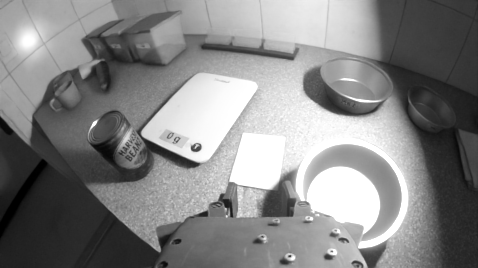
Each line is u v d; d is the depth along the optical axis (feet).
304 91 1.383
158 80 1.732
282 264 0.224
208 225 0.342
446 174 0.796
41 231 3.517
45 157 2.188
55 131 1.505
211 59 1.841
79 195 4.306
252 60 1.735
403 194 0.661
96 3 2.279
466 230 0.561
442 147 0.911
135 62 2.105
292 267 0.217
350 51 1.684
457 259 0.493
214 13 2.042
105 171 1.123
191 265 0.229
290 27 1.805
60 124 1.565
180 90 1.471
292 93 1.383
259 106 1.334
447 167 0.821
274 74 1.556
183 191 0.991
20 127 1.711
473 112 1.027
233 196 0.528
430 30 1.114
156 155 1.166
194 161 1.043
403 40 1.324
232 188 0.562
